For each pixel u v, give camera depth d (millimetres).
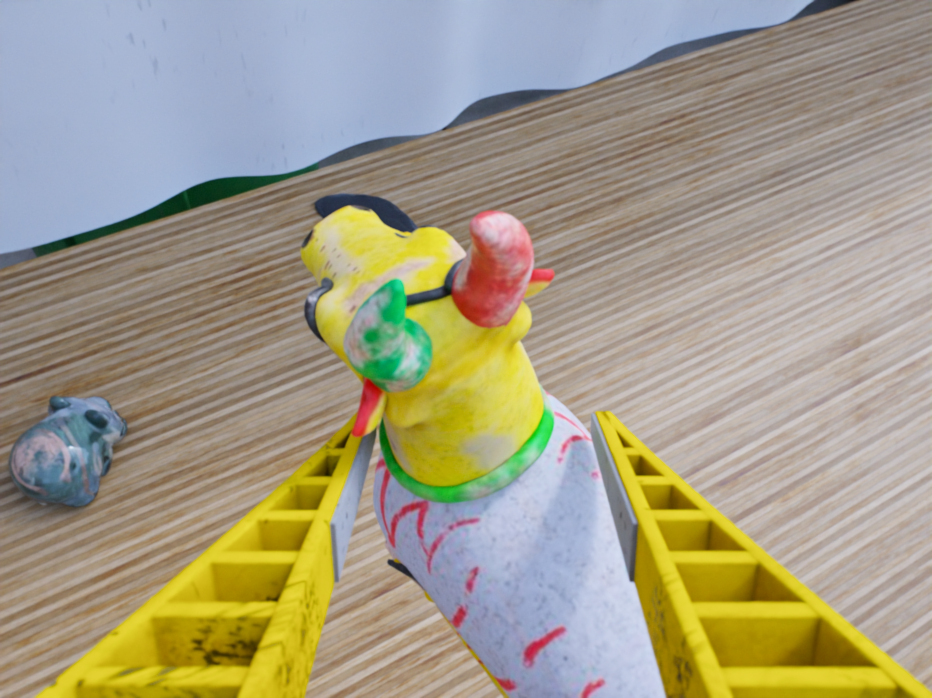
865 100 807
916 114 807
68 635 474
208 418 552
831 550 562
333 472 180
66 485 488
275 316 599
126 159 580
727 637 120
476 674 492
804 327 656
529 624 187
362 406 159
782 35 843
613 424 195
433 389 161
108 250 609
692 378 618
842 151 766
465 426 173
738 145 752
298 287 614
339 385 577
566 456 201
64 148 543
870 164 762
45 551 496
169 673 107
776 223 709
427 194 675
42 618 477
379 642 494
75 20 476
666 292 656
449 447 178
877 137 782
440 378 160
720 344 637
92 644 473
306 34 564
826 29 857
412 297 159
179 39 532
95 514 511
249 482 533
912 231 725
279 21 541
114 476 524
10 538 497
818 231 711
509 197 685
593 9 686
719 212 707
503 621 190
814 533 567
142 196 618
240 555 136
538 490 194
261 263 620
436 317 158
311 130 644
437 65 645
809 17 864
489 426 176
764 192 726
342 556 156
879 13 884
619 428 193
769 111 781
